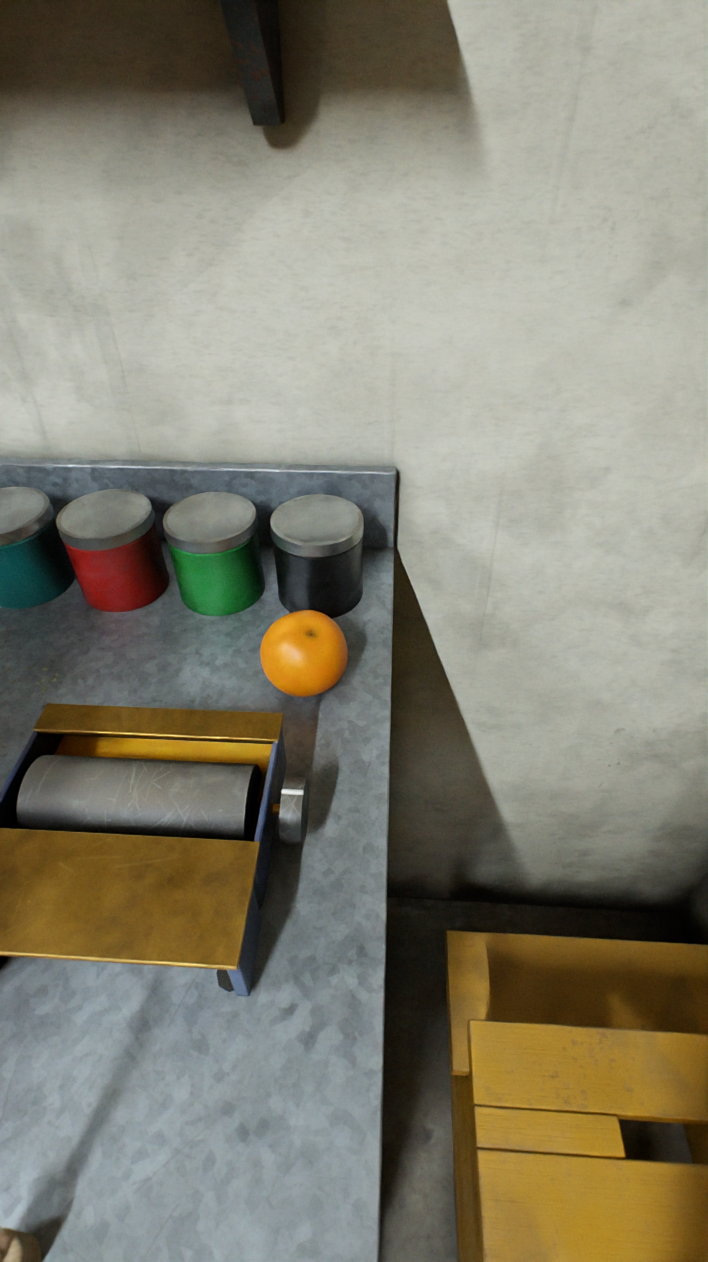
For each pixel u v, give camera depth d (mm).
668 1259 583
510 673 823
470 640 788
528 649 793
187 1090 329
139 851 367
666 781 957
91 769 407
